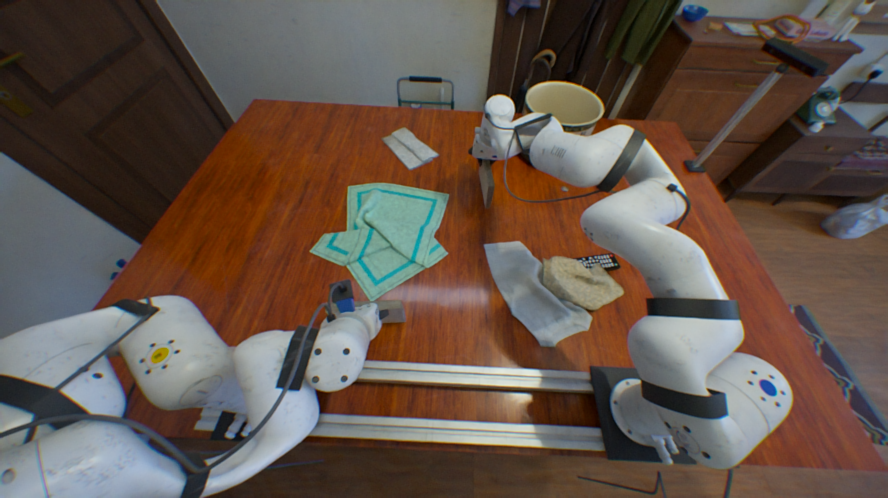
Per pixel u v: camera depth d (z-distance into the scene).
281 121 1.259
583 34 1.537
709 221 1.031
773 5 1.557
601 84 1.902
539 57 1.614
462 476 1.289
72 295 1.297
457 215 1.006
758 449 0.661
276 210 0.990
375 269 0.877
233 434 0.581
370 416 0.636
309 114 1.294
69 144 1.266
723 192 2.329
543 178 1.122
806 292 1.856
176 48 1.711
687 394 0.374
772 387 0.395
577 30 1.531
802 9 1.568
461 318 0.805
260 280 0.847
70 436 0.246
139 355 0.392
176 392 0.383
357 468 1.291
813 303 1.815
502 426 0.634
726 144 1.901
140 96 1.538
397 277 0.865
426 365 0.697
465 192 1.067
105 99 1.389
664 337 0.388
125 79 1.469
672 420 0.406
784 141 1.829
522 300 0.838
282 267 0.872
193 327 0.433
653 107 1.710
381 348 0.754
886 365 1.621
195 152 1.873
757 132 1.822
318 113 1.300
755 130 1.811
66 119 1.253
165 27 1.643
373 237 0.926
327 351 0.367
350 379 0.374
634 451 0.612
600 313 0.827
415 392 0.701
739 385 0.399
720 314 0.398
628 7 1.525
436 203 1.029
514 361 0.748
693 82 1.589
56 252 1.238
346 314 0.490
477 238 0.956
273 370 0.354
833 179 1.999
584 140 0.514
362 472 1.284
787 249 2.039
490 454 1.336
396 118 1.300
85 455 0.240
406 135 1.212
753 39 1.445
